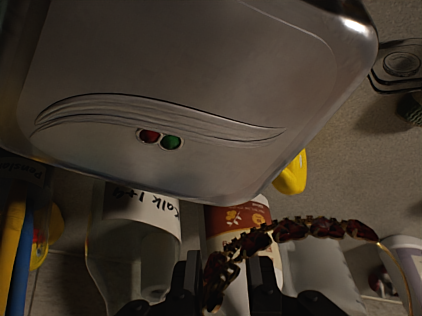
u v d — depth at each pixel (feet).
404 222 2.226
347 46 1.048
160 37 0.958
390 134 1.801
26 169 1.560
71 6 0.909
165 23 0.939
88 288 2.124
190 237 2.185
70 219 2.016
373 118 1.734
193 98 1.066
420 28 1.481
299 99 1.112
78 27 0.936
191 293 0.736
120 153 1.173
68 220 2.019
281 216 2.124
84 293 2.103
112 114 1.076
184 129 1.122
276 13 0.964
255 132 1.160
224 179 1.286
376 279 2.485
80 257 2.202
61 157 1.178
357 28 1.035
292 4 0.958
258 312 0.658
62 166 1.219
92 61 0.985
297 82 1.076
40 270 2.095
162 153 1.182
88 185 1.872
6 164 1.551
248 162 1.244
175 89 1.044
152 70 1.007
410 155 1.895
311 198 2.046
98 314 2.069
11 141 1.153
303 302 0.698
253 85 1.062
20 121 1.094
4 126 1.119
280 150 1.229
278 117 1.141
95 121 1.089
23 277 1.498
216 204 1.395
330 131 1.764
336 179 1.967
